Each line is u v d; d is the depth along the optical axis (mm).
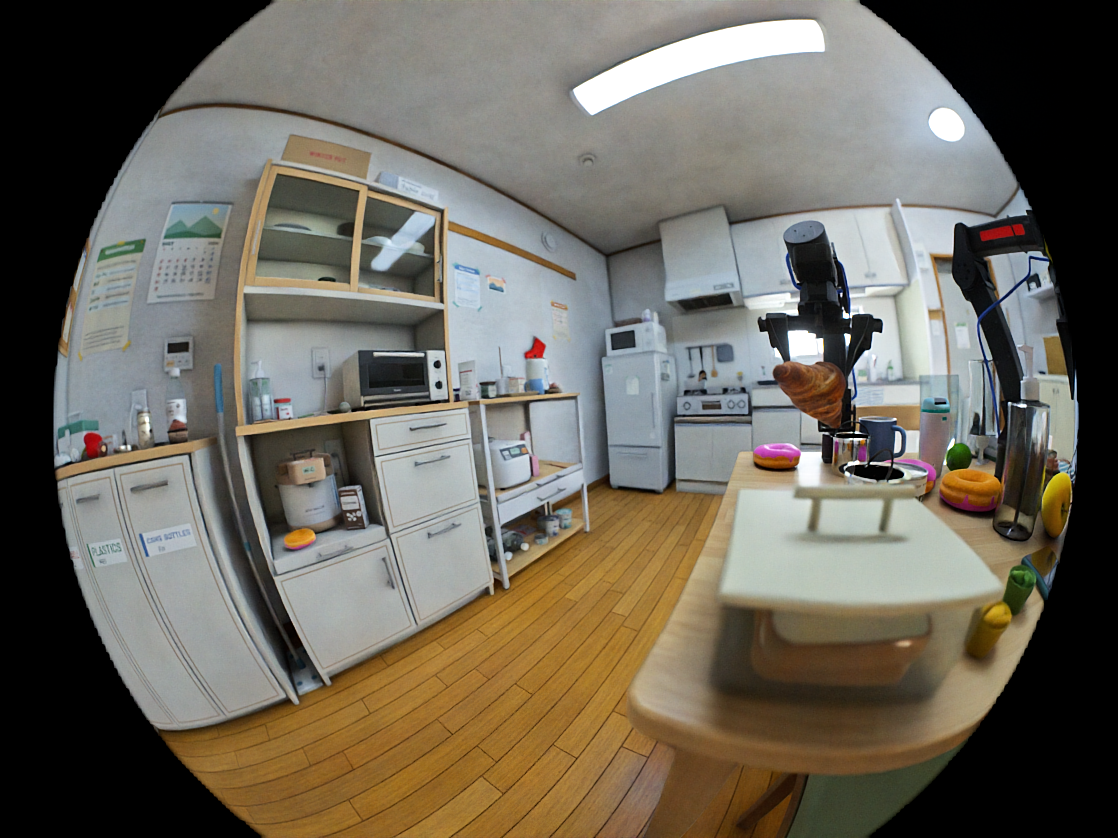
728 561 133
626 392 2427
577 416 1757
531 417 1995
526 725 576
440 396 1136
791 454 476
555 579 1332
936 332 1266
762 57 568
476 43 613
